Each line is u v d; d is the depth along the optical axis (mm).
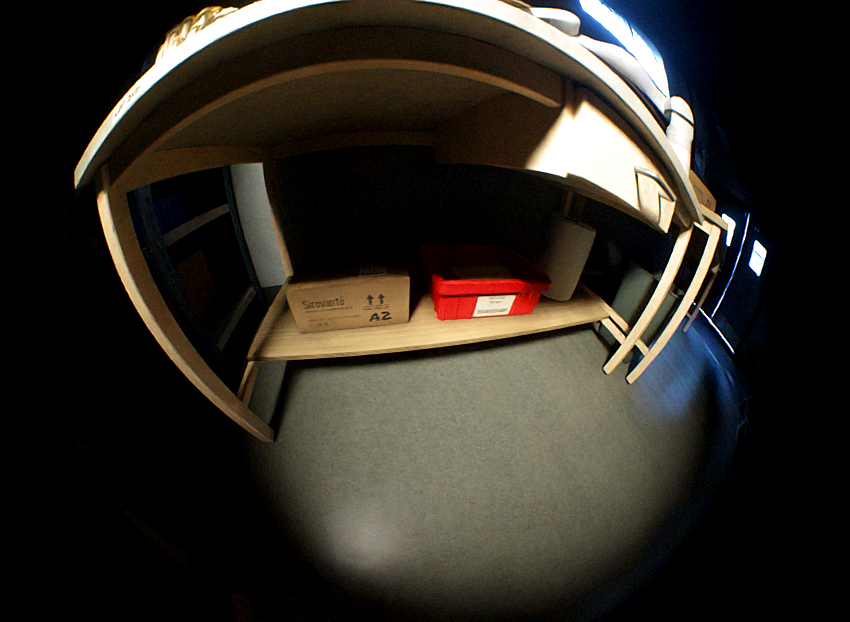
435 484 409
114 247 74
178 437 365
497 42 56
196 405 486
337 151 588
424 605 141
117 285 502
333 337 527
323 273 504
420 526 323
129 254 101
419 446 492
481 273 606
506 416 547
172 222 400
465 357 733
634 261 574
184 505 197
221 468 351
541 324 571
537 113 130
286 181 616
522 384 632
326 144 512
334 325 535
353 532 302
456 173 701
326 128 400
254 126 225
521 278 655
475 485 398
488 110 207
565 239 543
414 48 69
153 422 354
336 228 782
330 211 733
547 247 616
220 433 437
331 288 466
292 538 259
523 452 451
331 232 789
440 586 186
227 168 488
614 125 83
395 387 639
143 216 189
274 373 651
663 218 156
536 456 434
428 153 640
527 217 849
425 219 816
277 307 624
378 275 491
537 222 869
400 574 218
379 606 137
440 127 401
